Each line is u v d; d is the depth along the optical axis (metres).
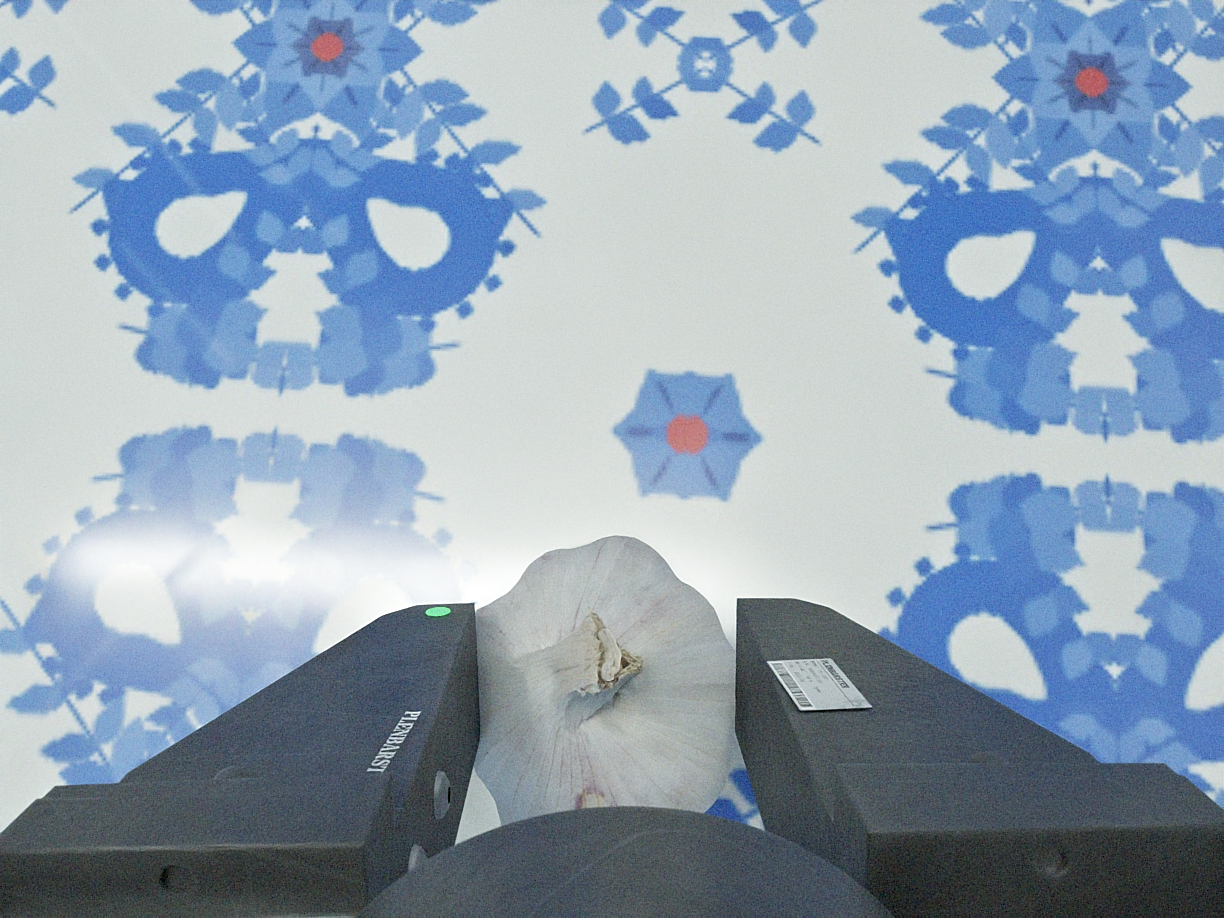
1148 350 0.226
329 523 0.222
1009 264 0.231
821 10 0.246
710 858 0.072
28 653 0.217
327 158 0.240
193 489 0.224
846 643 0.153
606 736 0.166
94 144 0.242
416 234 0.235
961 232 0.233
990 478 0.221
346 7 0.248
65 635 0.217
